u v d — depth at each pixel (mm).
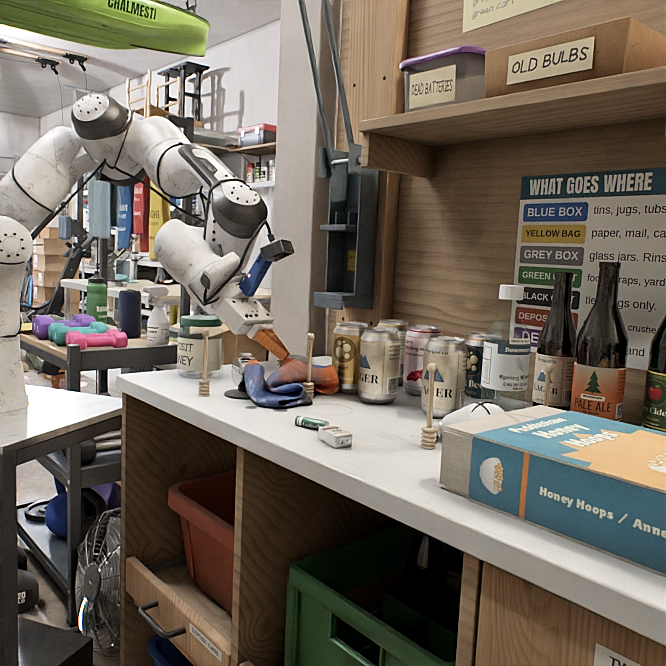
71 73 7549
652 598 479
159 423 1257
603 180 1011
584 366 896
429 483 702
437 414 975
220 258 1075
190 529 1199
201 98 6513
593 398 890
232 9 5294
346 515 1053
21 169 1295
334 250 1391
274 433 866
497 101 931
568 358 968
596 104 875
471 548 594
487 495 639
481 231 1189
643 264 970
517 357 894
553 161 1074
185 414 1004
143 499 1254
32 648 1420
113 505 2298
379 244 1337
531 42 908
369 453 798
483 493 642
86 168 1374
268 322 1146
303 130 1507
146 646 1297
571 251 1056
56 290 6210
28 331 2228
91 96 1289
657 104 860
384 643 774
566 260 1064
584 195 1035
